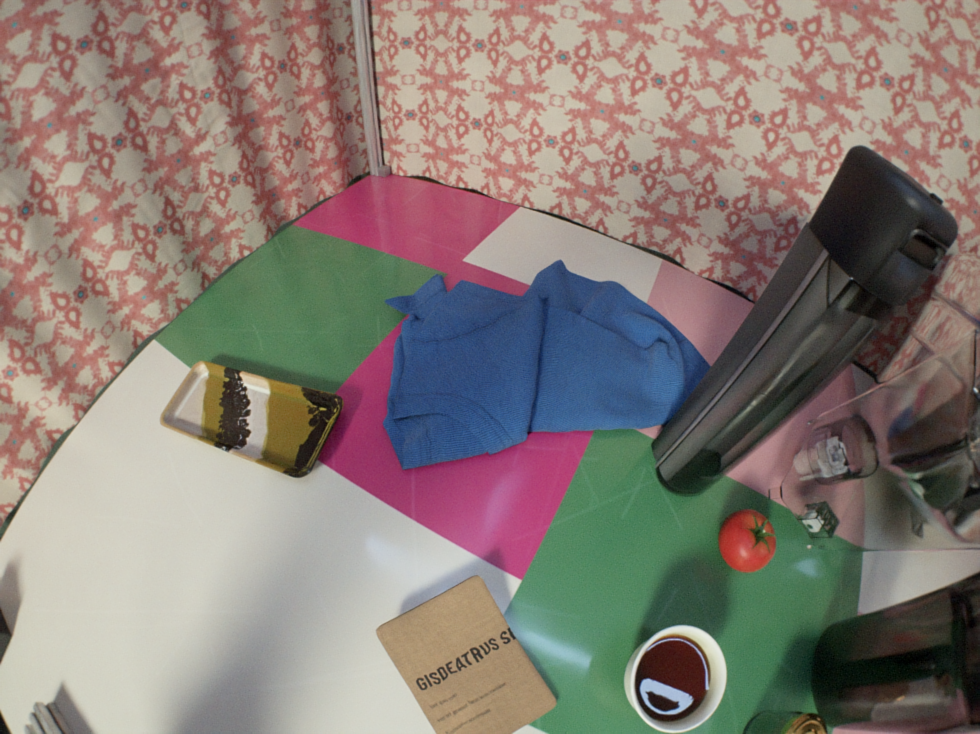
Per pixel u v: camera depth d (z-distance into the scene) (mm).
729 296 529
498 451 365
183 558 296
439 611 278
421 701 253
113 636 244
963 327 203
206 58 287
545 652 280
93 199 270
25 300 244
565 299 469
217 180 419
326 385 406
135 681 227
